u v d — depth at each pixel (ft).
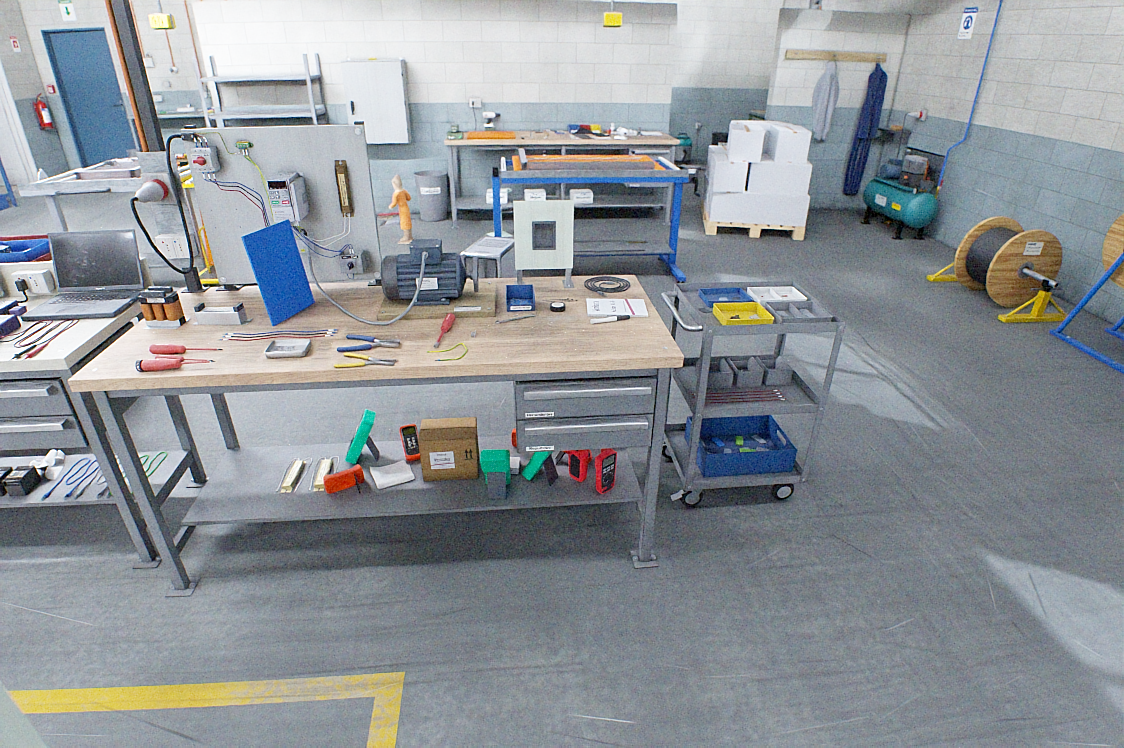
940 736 5.598
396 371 5.825
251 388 5.916
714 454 8.287
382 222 21.977
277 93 20.649
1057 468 9.358
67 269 7.219
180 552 7.013
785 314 7.639
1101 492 8.823
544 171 14.527
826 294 16.050
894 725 5.708
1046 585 7.238
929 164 21.147
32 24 27.883
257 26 19.611
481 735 5.625
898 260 18.850
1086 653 6.364
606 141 20.290
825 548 7.831
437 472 7.939
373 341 6.251
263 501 7.574
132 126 30.634
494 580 7.317
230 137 6.691
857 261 18.658
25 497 7.507
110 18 6.060
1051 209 16.283
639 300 7.313
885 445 9.904
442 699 5.941
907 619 6.823
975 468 9.358
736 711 5.858
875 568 7.520
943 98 20.215
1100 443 9.980
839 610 6.946
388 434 10.030
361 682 6.080
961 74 19.299
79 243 7.164
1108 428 10.397
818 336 13.673
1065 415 10.777
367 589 7.154
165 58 29.357
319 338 6.346
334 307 7.098
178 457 8.346
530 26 20.536
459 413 10.632
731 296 8.218
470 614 6.866
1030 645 6.478
